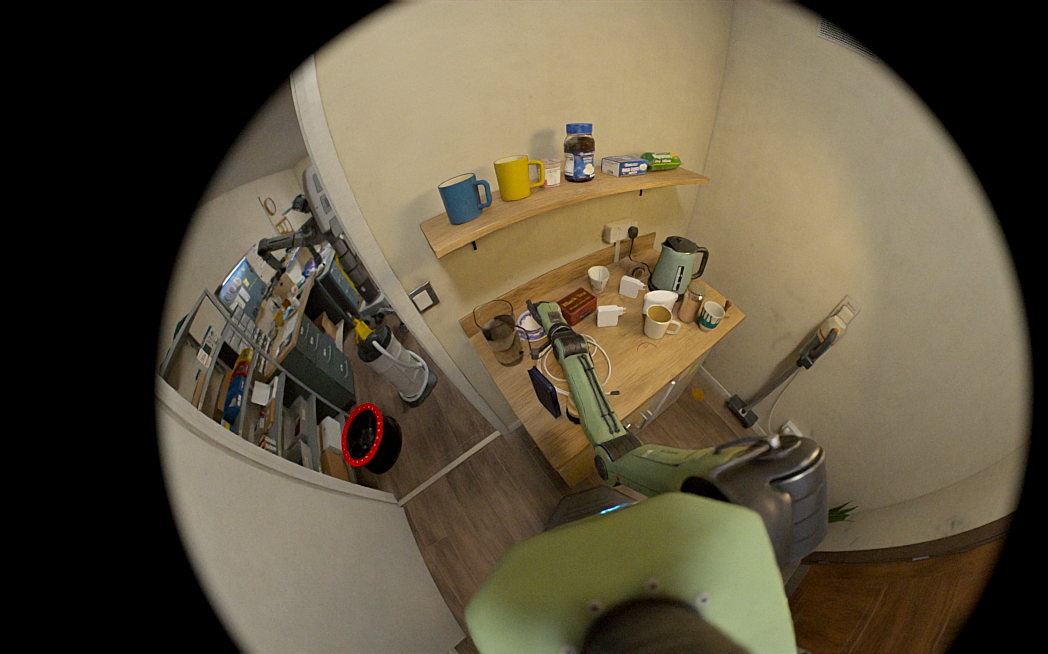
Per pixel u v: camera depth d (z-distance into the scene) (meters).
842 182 0.386
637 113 0.477
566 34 0.161
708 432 1.606
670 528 0.127
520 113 0.346
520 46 0.164
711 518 0.125
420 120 0.228
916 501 0.490
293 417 1.015
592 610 0.093
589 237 0.848
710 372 1.730
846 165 0.321
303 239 0.683
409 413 1.615
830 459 1.096
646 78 0.355
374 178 0.268
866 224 0.409
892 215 0.284
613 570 0.110
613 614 0.094
